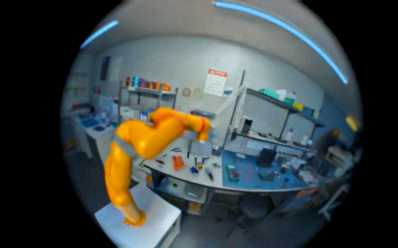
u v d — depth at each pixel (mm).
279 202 851
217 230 782
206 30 715
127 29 540
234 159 986
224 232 760
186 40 856
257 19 410
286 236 565
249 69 916
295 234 540
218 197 1328
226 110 1040
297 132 1062
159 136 244
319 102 904
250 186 634
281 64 852
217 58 908
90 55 736
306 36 302
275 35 503
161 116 293
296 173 819
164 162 664
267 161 906
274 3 209
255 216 583
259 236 673
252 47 835
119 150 204
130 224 237
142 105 1037
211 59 915
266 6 259
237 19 477
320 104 909
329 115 926
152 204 428
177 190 838
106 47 781
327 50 278
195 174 664
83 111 873
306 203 835
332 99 843
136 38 798
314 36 265
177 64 946
